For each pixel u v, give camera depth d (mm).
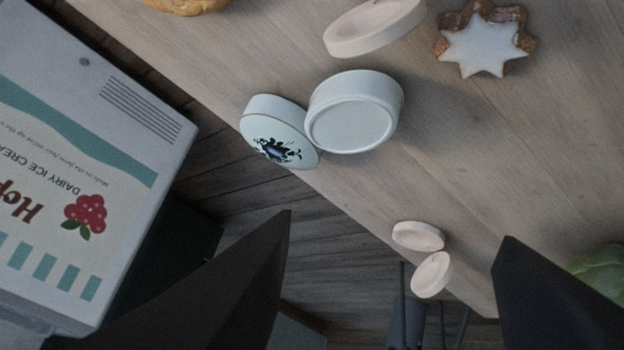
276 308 90
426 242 521
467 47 287
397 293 2903
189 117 1881
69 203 1432
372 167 441
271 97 386
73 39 1542
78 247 1424
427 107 354
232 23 337
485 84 321
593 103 309
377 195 482
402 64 326
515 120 341
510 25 267
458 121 358
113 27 377
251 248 77
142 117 1650
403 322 2285
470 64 297
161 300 60
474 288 610
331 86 331
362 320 3596
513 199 423
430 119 365
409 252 574
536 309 79
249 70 374
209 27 347
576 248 463
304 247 2698
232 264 71
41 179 1392
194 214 2582
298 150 393
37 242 1351
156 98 1704
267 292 78
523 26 273
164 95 1799
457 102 342
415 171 428
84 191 1468
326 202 2167
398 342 2768
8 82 1383
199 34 356
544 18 269
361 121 334
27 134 1390
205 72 392
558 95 312
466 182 421
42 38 1475
